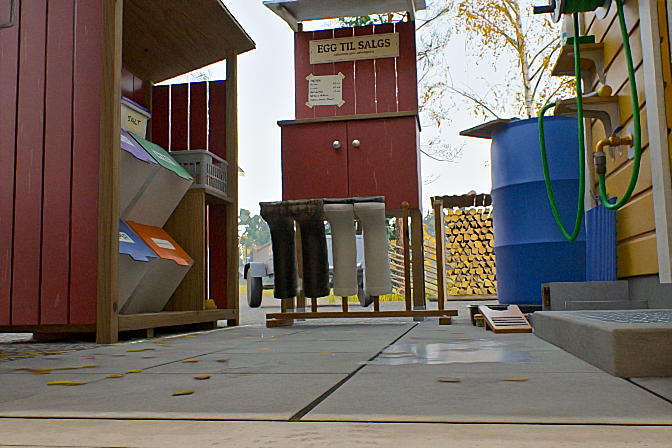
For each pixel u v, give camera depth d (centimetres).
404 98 339.7
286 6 326.2
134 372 110.2
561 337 135.2
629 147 210.3
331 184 310.8
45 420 68.6
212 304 286.3
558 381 87.1
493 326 196.5
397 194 304.5
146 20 264.1
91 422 66.9
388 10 350.1
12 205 198.6
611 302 185.8
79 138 196.8
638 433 56.0
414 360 119.8
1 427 65.3
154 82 321.3
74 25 201.6
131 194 227.1
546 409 66.8
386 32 345.2
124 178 217.2
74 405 76.1
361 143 310.2
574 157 294.5
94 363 127.9
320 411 68.6
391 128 308.3
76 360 135.6
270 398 78.1
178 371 110.1
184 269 254.7
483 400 73.2
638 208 209.1
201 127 308.6
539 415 63.6
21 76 202.7
